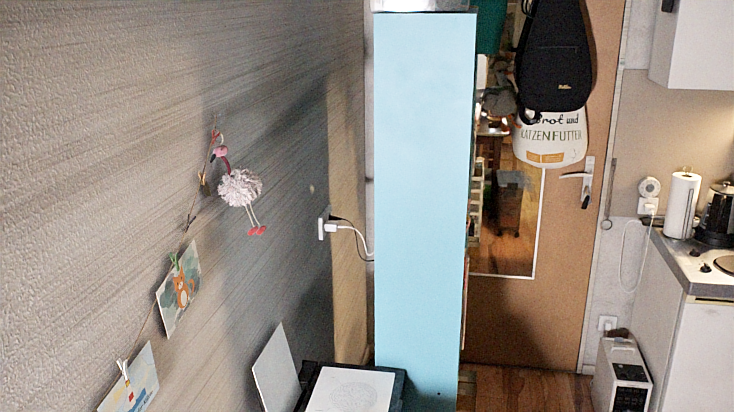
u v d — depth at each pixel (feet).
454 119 4.611
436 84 4.546
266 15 4.546
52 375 2.373
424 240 5.007
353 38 7.692
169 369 3.344
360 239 8.983
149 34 2.949
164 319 3.195
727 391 7.104
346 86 7.446
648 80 7.841
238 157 4.171
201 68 3.532
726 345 6.906
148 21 2.932
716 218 7.503
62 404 2.441
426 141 4.713
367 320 9.967
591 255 8.816
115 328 2.801
